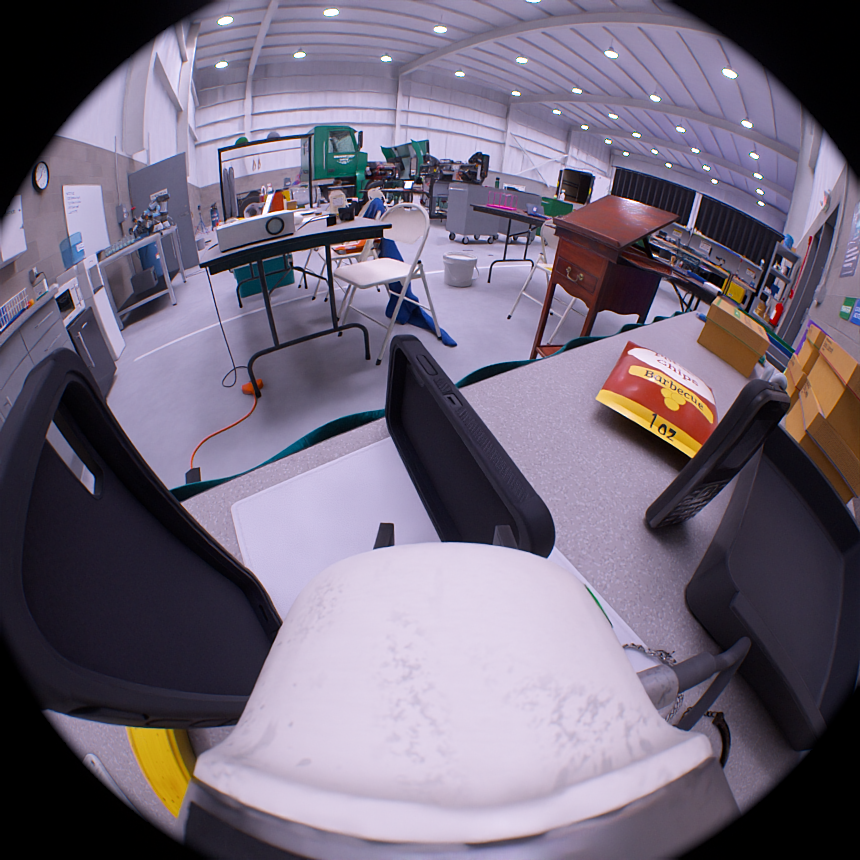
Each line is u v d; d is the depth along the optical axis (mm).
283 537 168
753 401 102
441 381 153
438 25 4459
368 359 1633
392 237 1473
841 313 459
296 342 1318
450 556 55
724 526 165
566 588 51
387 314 1975
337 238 997
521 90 12287
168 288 2215
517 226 4309
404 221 1419
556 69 7823
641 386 256
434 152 15652
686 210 4204
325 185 7473
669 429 233
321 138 5853
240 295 2327
